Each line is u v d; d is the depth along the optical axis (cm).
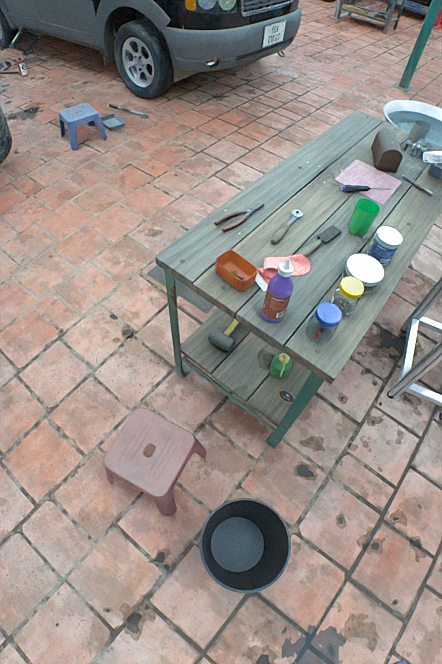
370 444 150.6
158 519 131.9
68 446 144.6
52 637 108.0
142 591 118.2
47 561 121.2
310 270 101.8
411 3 548.1
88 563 121.9
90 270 194.6
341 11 530.8
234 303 94.4
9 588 115.0
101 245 204.9
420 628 113.3
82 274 192.9
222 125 283.9
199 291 97.7
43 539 125.0
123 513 132.5
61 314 178.7
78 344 170.2
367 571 123.9
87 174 241.5
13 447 142.8
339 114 308.6
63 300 183.6
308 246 103.6
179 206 225.3
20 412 150.8
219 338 145.5
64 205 223.2
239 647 109.9
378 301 97.2
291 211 115.1
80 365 164.5
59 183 235.6
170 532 129.6
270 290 82.6
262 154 262.3
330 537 130.4
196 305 184.6
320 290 98.1
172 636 110.9
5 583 115.7
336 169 130.2
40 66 352.9
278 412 136.0
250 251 104.6
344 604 117.8
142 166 247.9
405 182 129.2
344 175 128.0
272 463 145.2
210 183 239.5
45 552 122.6
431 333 182.7
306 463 145.6
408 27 510.5
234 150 263.4
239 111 299.2
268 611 116.3
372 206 106.2
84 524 129.1
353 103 324.6
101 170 244.3
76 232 210.1
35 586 116.2
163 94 313.3
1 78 336.0
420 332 183.0
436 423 156.3
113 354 168.5
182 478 140.6
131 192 231.7
